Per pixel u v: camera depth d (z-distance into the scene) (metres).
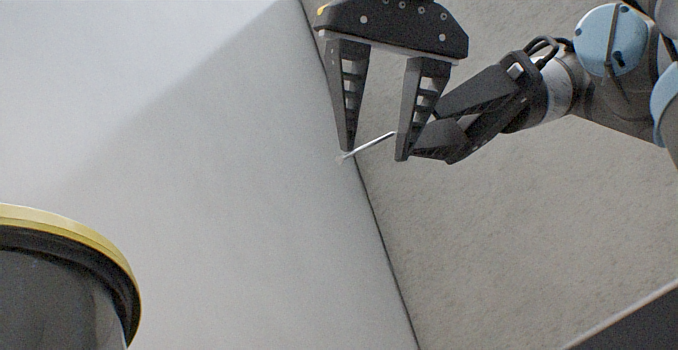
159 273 1.894
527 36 2.322
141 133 2.043
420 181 2.379
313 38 2.638
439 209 2.339
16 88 1.883
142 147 2.025
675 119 0.786
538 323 2.164
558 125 2.237
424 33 1.225
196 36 2.315
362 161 2.471
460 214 2.310
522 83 1.305
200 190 2.076
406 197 2.389
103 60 2.073
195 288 1.935
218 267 2.003
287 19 2.600
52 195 1.816
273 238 2.153
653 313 0.411
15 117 1.848
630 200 2.122
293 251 2.176
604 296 2.107
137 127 2.044
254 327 1.989
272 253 2.128
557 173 2.215
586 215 2.162
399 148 1.236
